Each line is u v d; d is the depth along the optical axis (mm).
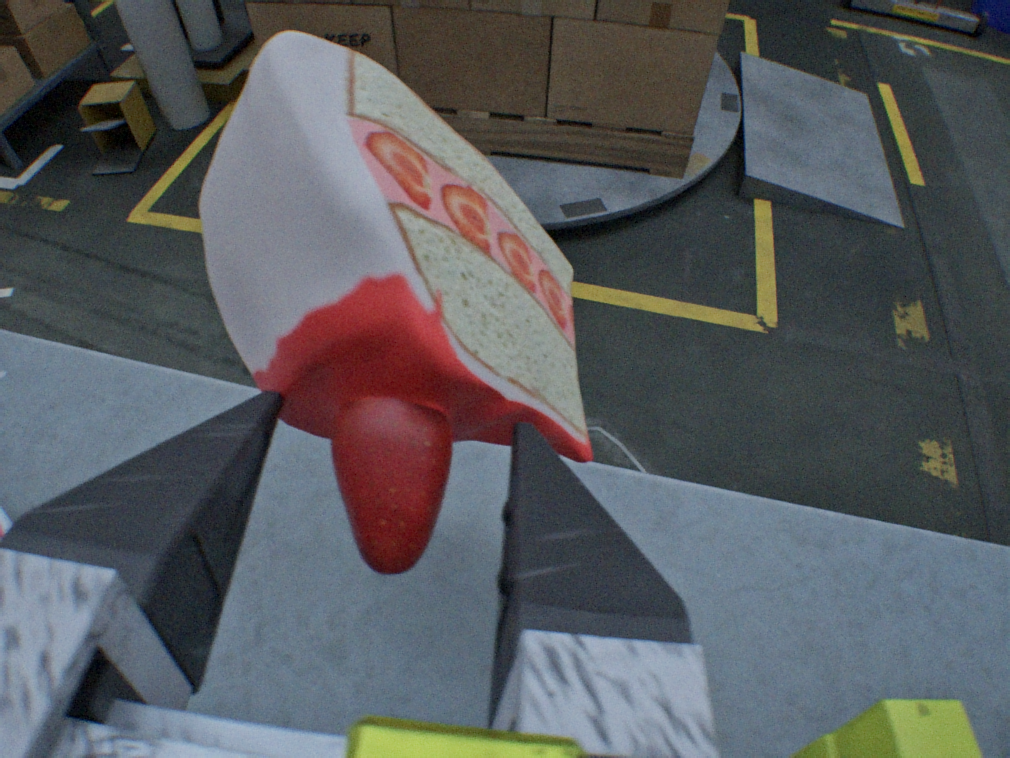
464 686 235
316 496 281
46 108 2149
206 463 107
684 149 1641
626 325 1509
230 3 2625
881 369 1434
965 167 1930
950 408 1368
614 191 1683
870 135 2000
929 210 1787
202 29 2049
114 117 1926
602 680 71
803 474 1274
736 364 1441
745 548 266
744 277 1606
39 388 315
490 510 277
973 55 2439
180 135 2002
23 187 1864
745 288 1583
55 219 1763
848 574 258
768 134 1881
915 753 62
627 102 1564
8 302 1567
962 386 1405
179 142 1978
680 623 87
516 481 116
